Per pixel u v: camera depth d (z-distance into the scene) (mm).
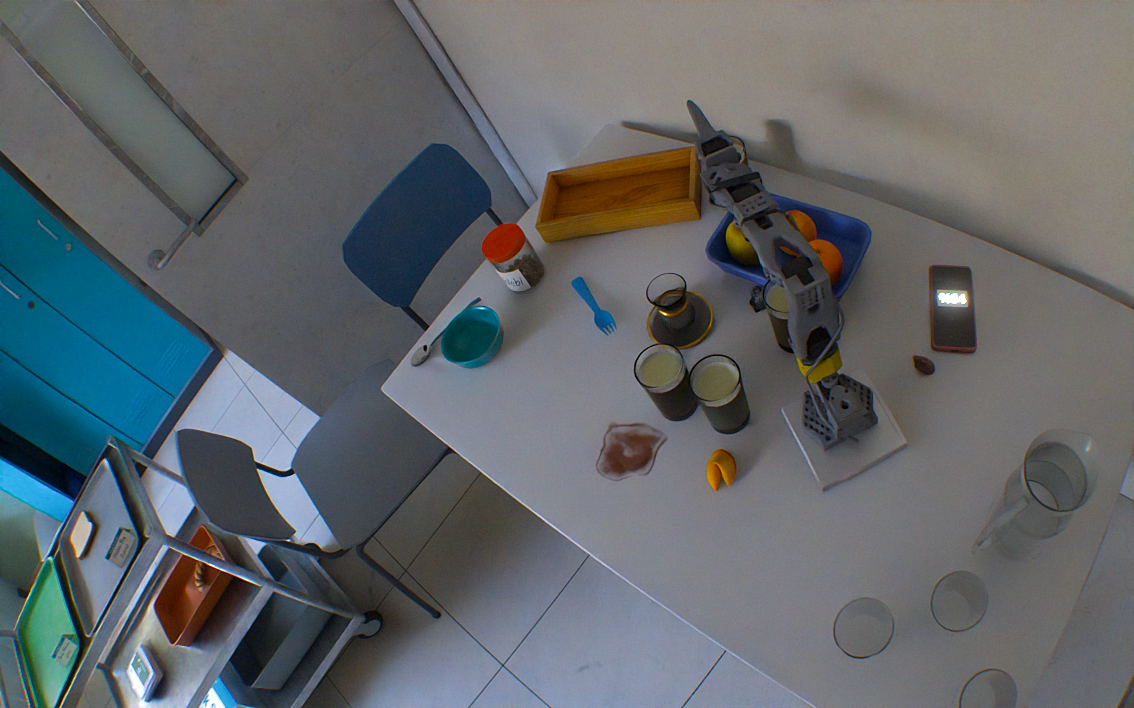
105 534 1217
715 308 1047
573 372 1090
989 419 779
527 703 1540
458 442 1107
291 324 1714
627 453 978
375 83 1592
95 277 2179
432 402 1175
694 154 1170
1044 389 760
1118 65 509
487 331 1201
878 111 896
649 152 1296
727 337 1012
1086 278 816
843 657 712
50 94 964
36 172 1013
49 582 1244
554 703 1516
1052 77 606
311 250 1671
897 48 766
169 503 2502
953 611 681
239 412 2586
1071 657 768
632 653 1517
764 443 902
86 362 2268
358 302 1856
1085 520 650
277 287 1636
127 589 1087
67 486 2494
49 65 944
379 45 1545
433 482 2007
